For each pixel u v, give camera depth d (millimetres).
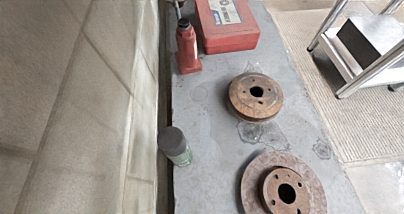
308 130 604
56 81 200
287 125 613
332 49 903
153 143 572
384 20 845
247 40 735
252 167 524
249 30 716
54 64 200
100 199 258
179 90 682
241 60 762
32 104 168
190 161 532
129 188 360
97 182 255
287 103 656
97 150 264
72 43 234
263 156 540
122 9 428
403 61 789
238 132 598
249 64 751
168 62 1042
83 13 266
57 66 204
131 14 492
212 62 755
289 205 454
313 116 631
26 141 158
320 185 501
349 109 889
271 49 796
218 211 484
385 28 816
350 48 867
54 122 194
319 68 1021
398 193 706
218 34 702
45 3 196
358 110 885
